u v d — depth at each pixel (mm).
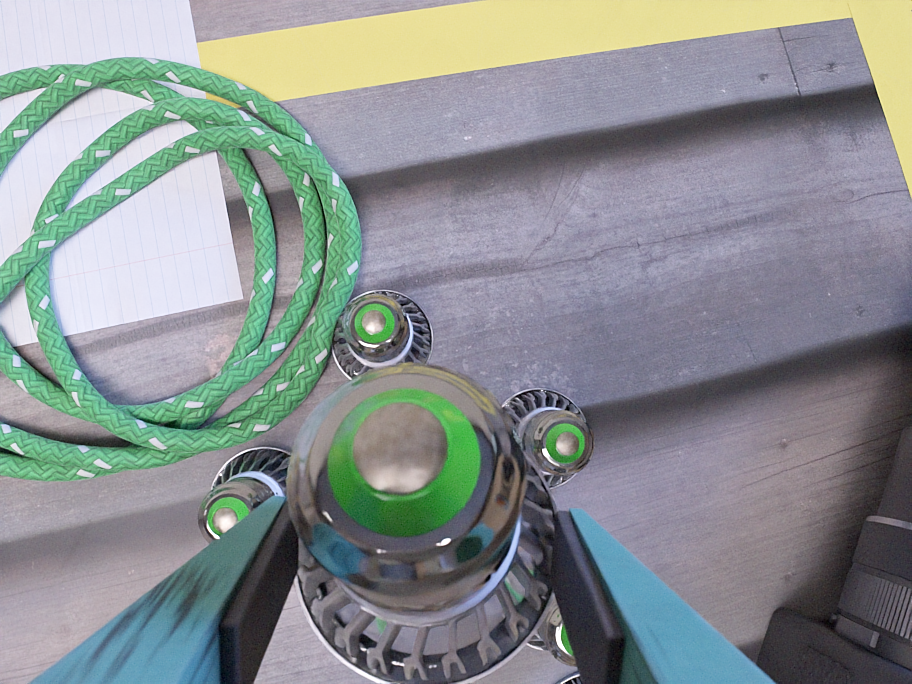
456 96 326
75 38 313
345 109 320
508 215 321
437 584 64
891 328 331
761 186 334
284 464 285
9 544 283
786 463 317
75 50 312
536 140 327
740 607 307
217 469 295
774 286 328
